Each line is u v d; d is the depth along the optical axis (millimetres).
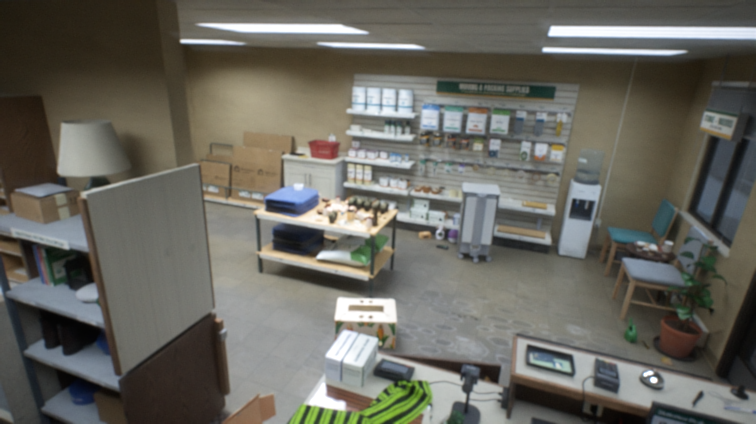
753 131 3243
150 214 1946
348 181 6075
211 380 2569
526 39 3113
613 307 4150
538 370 1658
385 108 5612
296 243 4356
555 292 4391
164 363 2172
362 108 5766
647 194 5079
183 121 2106
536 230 5582
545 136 5260
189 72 6854
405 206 6225
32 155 2296
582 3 1541
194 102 7005
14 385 2389
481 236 4824
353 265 4161
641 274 3796
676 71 4610
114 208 1765
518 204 5431
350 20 2416
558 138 5213
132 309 1933
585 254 5188
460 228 4950
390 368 2010
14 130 2197
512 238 5384
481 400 1869
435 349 3402
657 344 3585
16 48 2250
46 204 2077
